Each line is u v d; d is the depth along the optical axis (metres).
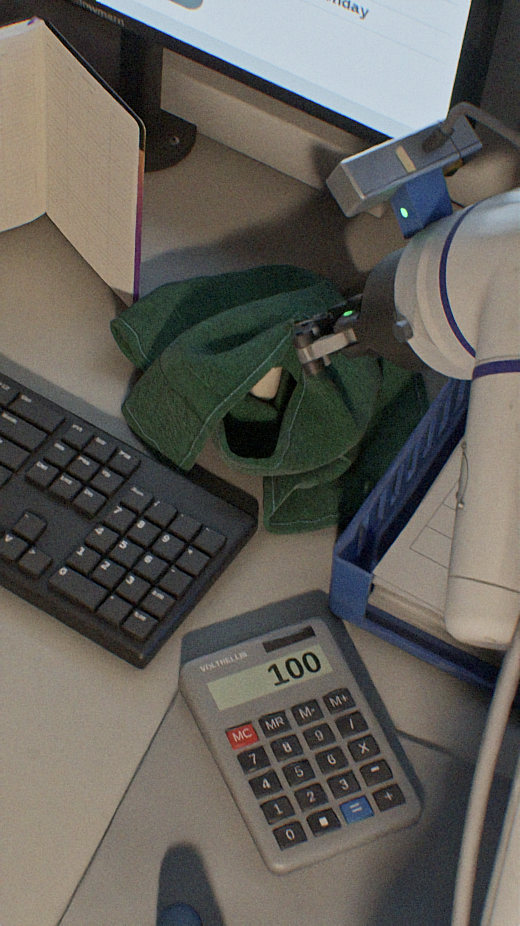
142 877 1.094
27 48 1.279
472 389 0.981
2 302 1.359
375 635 1.207
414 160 1.073
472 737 1.171
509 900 0.558
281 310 1.279
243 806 1.111
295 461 1.246
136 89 1.422
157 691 1.174
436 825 1.128
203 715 1.141
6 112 1.311
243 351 1.249
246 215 1.431
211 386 1.245
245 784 1.117
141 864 1.099
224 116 1.451
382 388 1.329
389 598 1.201
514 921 0.555
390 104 1.233
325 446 1.259
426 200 1.077
